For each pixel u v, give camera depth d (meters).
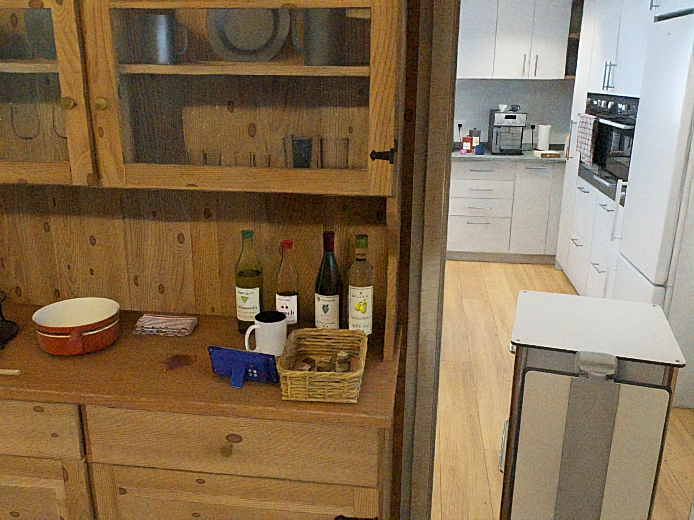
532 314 1.863
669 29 2.853
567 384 1.564
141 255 1.820
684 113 2.674
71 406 1.415
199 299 1.838
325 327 1.662
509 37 5.017
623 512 1.613
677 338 2.943
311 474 1.388
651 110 3.036
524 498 1.691
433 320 1.768
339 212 1.707
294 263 1.767
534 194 5.111
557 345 1.651
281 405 1.348
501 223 5.215
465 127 5.605
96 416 1.415
